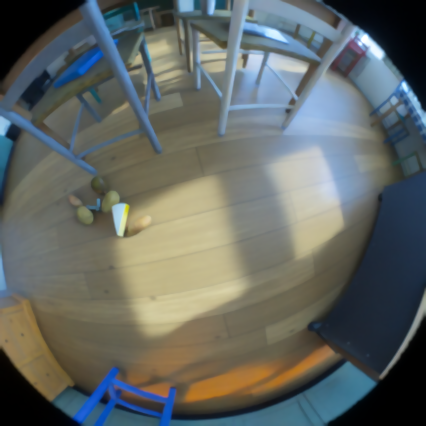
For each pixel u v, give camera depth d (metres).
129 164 0.633
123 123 0.668
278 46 0.210
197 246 0.588
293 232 0.592
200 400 0.450
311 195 0.614
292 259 0.577
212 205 0.608
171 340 0.530
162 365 0.504
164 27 0.967
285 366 0.488
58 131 0.690
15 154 0.708
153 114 0.671
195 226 0.597
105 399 0.383
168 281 0.570
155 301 0.557
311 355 0.489
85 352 0.488
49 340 0.466
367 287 0.352
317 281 0.560
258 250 0.584
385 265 0.309
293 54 0.218
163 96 0.690
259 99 0.688
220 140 0.646
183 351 0.521
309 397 0.257
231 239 0.591
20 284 0.524
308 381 0.437
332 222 0.596
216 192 0.614
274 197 0.612
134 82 0.722
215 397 0.456
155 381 0.479
